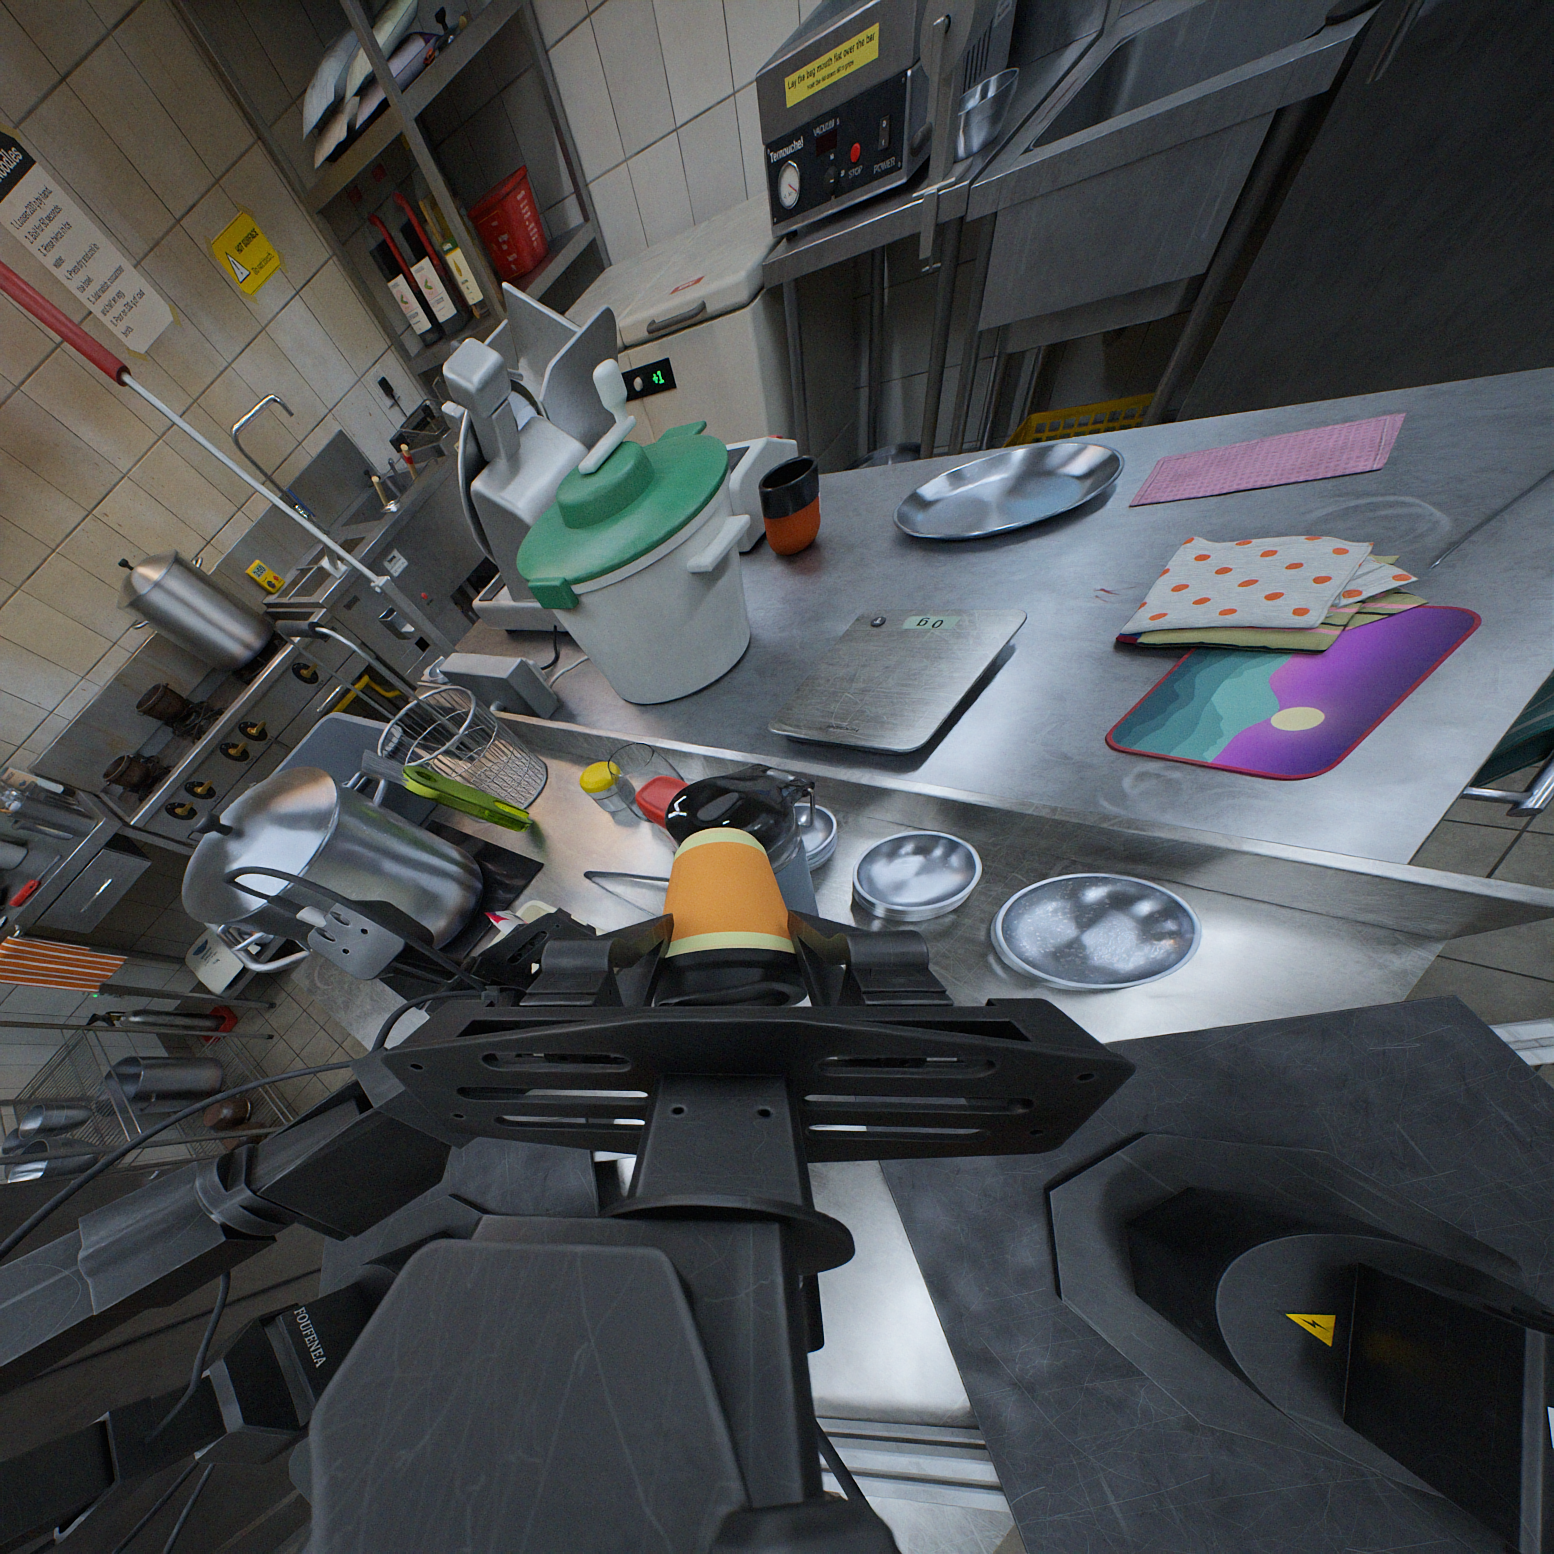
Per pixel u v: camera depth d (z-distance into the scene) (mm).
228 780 1598
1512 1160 247
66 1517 212
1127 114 763
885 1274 355
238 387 1457
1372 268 753
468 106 1340
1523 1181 244
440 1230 457
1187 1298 232
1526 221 675
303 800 477
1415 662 365
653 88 1179
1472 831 921
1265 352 865
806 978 160
